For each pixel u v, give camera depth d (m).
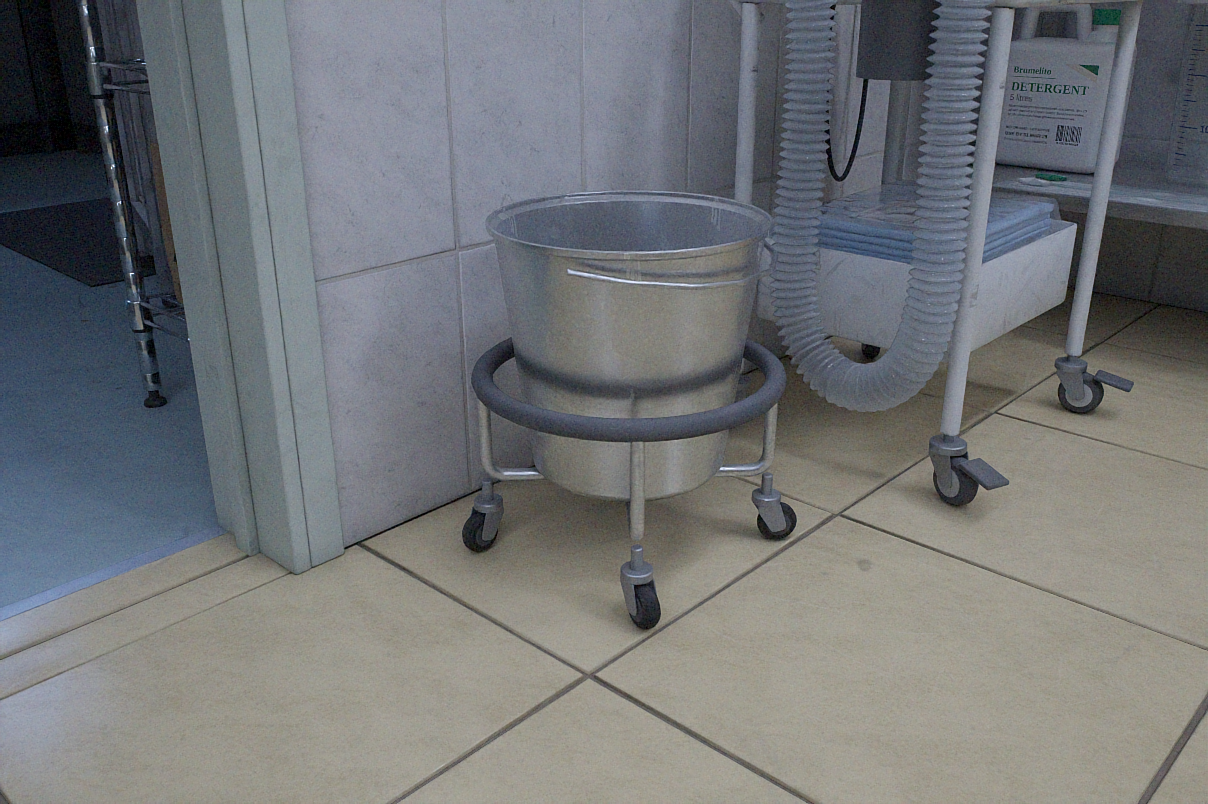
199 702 0.931
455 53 1.120
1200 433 1.458
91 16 1.367
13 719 0.911
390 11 1.049
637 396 0.998
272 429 1.069
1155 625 1.033
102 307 2.035
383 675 0.965
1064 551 1.165
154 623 1.044
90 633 1.029
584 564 1.144
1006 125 1.892
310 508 1.116
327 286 1.077
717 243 1.145
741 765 0.859
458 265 1.198
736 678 0.959
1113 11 1.765
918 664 0.976
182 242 1.090
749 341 1.172
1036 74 1.833
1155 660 0.980
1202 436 1.449
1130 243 2.029
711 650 0.998
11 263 2.349
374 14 1.037
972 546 1.176
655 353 0.978
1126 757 0.860
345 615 1.056
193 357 1.148
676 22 1.358
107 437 1.464
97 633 1.029
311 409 1.085
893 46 1.059
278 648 1.005
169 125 1.039
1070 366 1.496
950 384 1.225
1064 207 1.683
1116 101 1.370
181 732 0.894
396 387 1.175
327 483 1.124
